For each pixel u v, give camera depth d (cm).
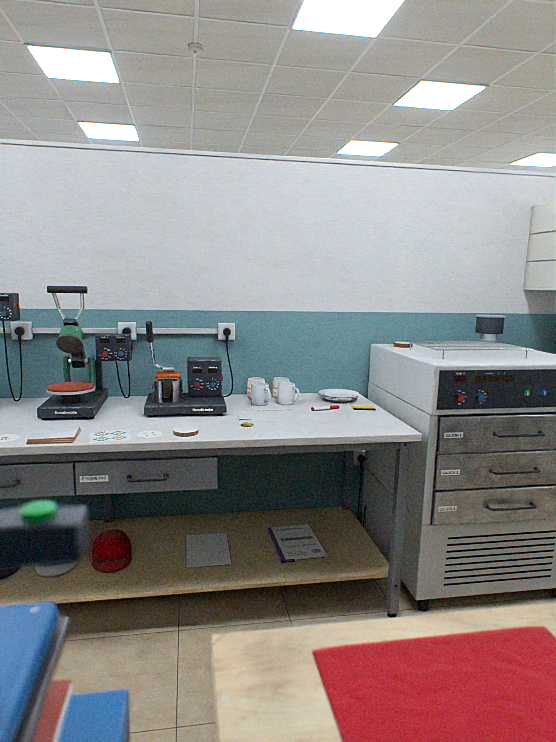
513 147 605.8
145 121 533.8
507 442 204.3
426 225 258.5
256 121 526.8
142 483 182.4
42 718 58.3
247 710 67.2
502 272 269.8
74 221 231.3
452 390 197.0
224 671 73.9
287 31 337.1
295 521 255.9
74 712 68.8
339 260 254.4
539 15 311.8
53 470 176.4
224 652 77.7
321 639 80.9
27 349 237.8
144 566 213.0
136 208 234.6
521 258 270.1
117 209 233.3
